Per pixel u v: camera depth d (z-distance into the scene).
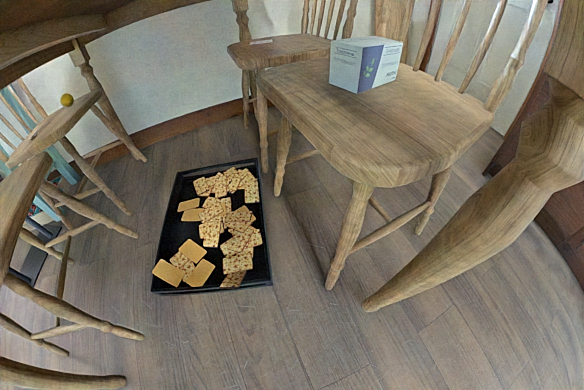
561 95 0.050
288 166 0.854
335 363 0.391
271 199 0.744
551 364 0.187
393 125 0.237
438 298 0.453
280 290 0.527
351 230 0.335
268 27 0.890
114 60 0.710
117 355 0.391
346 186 0.757
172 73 0.882
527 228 0.523
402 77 0.358
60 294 0.349
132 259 0.606
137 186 0.854
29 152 0.379
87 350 0.382
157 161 0.967
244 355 0.417
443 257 0.176
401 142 0.213
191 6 0.695
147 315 0.481
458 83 1.097
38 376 0.131
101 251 0.627
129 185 0.865
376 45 0.258
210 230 0.646
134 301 0.507
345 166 0.214
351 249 0.413
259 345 0.433
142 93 0.883
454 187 0.705
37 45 0.204
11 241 0.173
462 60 0.999
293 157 0.622
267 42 0.668
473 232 0.135
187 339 0.442
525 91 0.674
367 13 0.964
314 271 0.556
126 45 0.692
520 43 0.169
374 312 0.461
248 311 0.493
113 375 0.321
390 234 0.608
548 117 0.064
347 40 0.281
